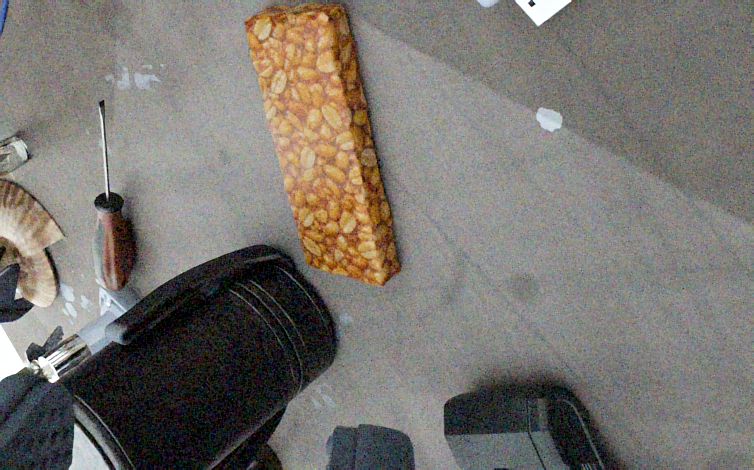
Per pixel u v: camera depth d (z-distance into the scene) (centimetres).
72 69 46.5
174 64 38.6
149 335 35.8
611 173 24.1
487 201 28.0
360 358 37.8
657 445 27.2
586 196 25.1
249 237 40.3
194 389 33.9
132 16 39.5
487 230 28.6
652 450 27.5
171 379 33.9
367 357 37.3
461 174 28.4
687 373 25.2
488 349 31.2
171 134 41.6
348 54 29.1
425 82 27.8
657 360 25.8
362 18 28.6
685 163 22.3
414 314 33.5
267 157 36.3
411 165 30.0
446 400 34.4
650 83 22.1
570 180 25.2
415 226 31.2
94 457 32.7
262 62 31.7
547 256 27.2
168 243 47.0
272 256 37.8
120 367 34.4
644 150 23.0
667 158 22.6
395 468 10.1
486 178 27.6
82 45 44.4
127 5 39.4
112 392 33.3
